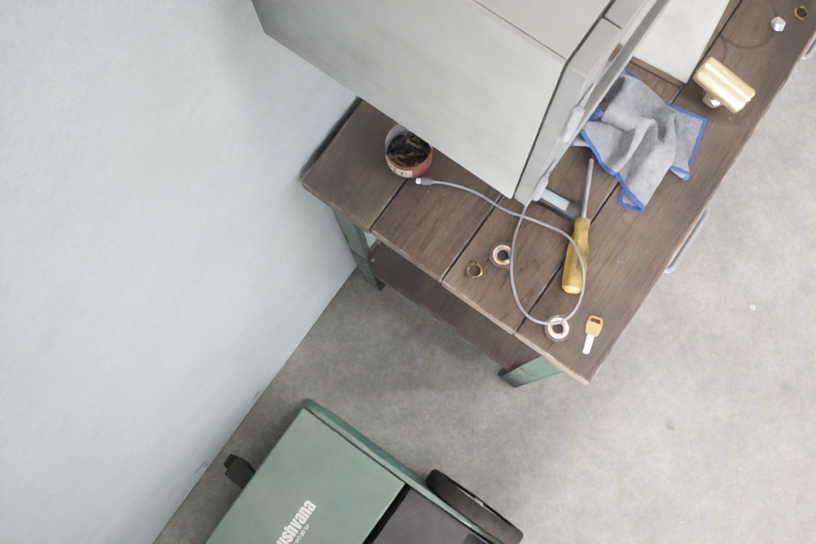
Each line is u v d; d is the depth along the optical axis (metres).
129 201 0.767
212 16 0.692
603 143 1.127
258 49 0.809
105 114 0.641
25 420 0.854
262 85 0.871
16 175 0.585
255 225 1.137
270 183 1.085
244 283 1.261
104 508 1.333
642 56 1.169
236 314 1.327
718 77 1.097
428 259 1.120
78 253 0.740
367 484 1.664
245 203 1.048
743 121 1.152
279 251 1.323
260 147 0.975
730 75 1.098
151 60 0.651
